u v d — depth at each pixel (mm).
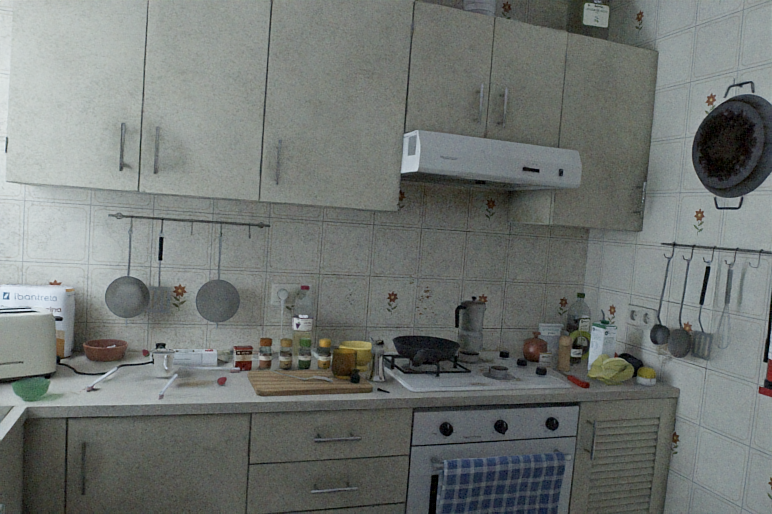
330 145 1926
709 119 2012
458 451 1876
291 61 1863
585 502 2052
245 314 2213
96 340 2013
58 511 1516
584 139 2230
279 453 1690
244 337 2219
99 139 1709
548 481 1908
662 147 2273
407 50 1980
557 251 2620
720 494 1952
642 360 2321
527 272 2581
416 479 1838
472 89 2067
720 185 1960
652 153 2321
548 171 2019
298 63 1870
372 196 1986
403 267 2396
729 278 1898
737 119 1907
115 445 1547
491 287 2531
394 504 1819
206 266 2153
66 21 1654
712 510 1978
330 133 1923
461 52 2042
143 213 2069
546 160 2015
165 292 2116
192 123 1786
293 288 2252
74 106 1681
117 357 1950
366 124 1958
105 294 1988
